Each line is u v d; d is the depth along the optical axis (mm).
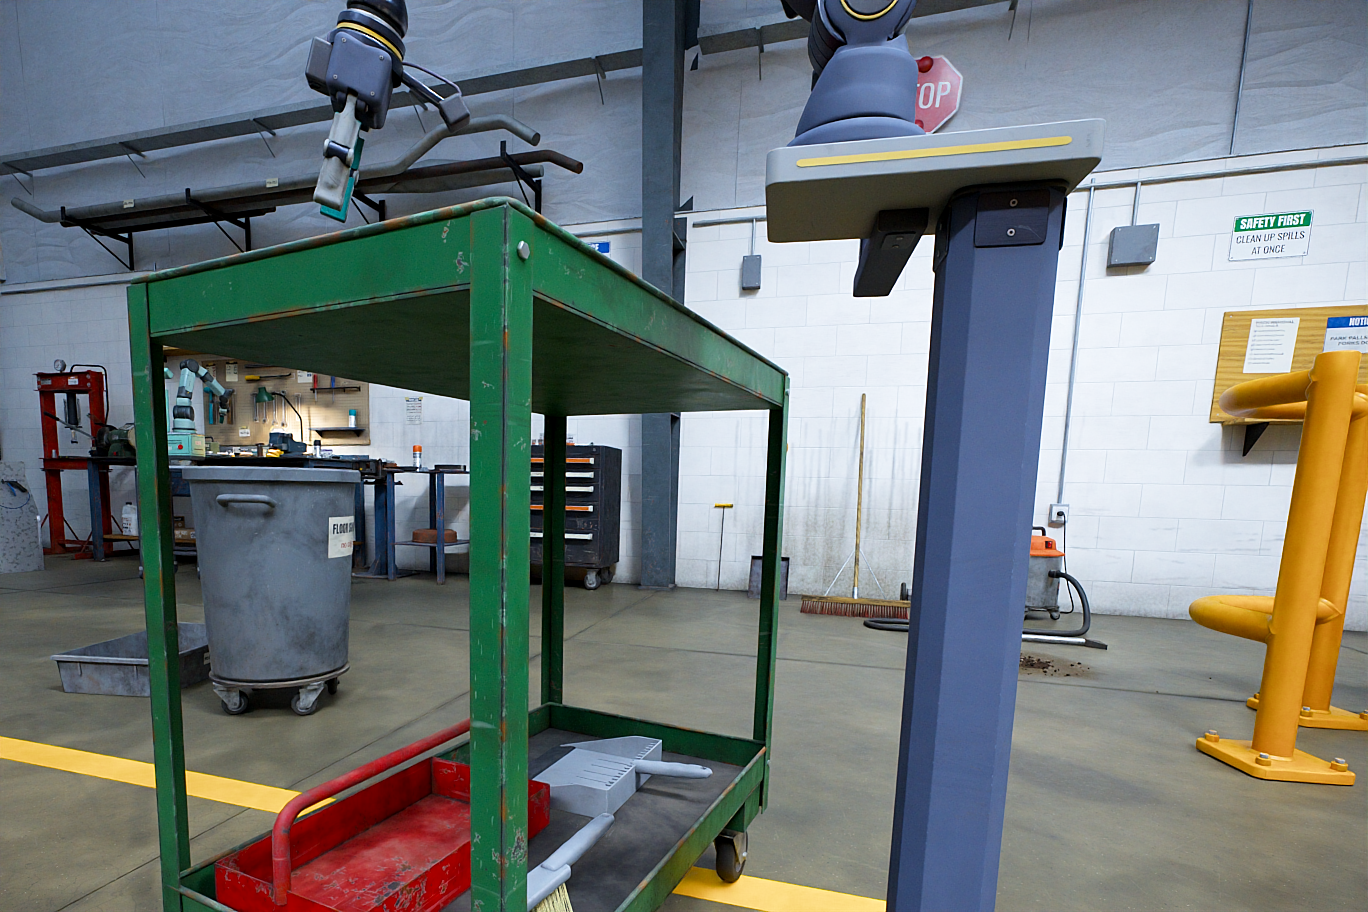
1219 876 1333
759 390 1048
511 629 531
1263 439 4085
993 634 644
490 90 5373
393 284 544
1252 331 4033
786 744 1989
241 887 783
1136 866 1360
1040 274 602
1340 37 3885
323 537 2081
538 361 799
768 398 1096
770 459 1217
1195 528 4234
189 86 6318
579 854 850
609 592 4885
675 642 3311
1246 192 3983
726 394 1034
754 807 1237
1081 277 4248
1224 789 1740
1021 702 2445
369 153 5823
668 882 877
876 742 2018
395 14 664
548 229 533
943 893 682
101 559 6167
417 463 5341
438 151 5630
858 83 610
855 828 1491
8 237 7197
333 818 959
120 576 5196
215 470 1932
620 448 5295
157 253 6642
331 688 2346
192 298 661
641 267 5090
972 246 613
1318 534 1783
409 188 5487
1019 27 4356
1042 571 4041
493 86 5318
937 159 581
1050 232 602
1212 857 1404
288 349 749
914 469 4682
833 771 1799
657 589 5052
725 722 2171
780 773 1781
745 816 1189
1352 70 3888
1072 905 1223
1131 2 4163
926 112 4502
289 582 2032
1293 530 1816
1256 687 2727
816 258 4718
